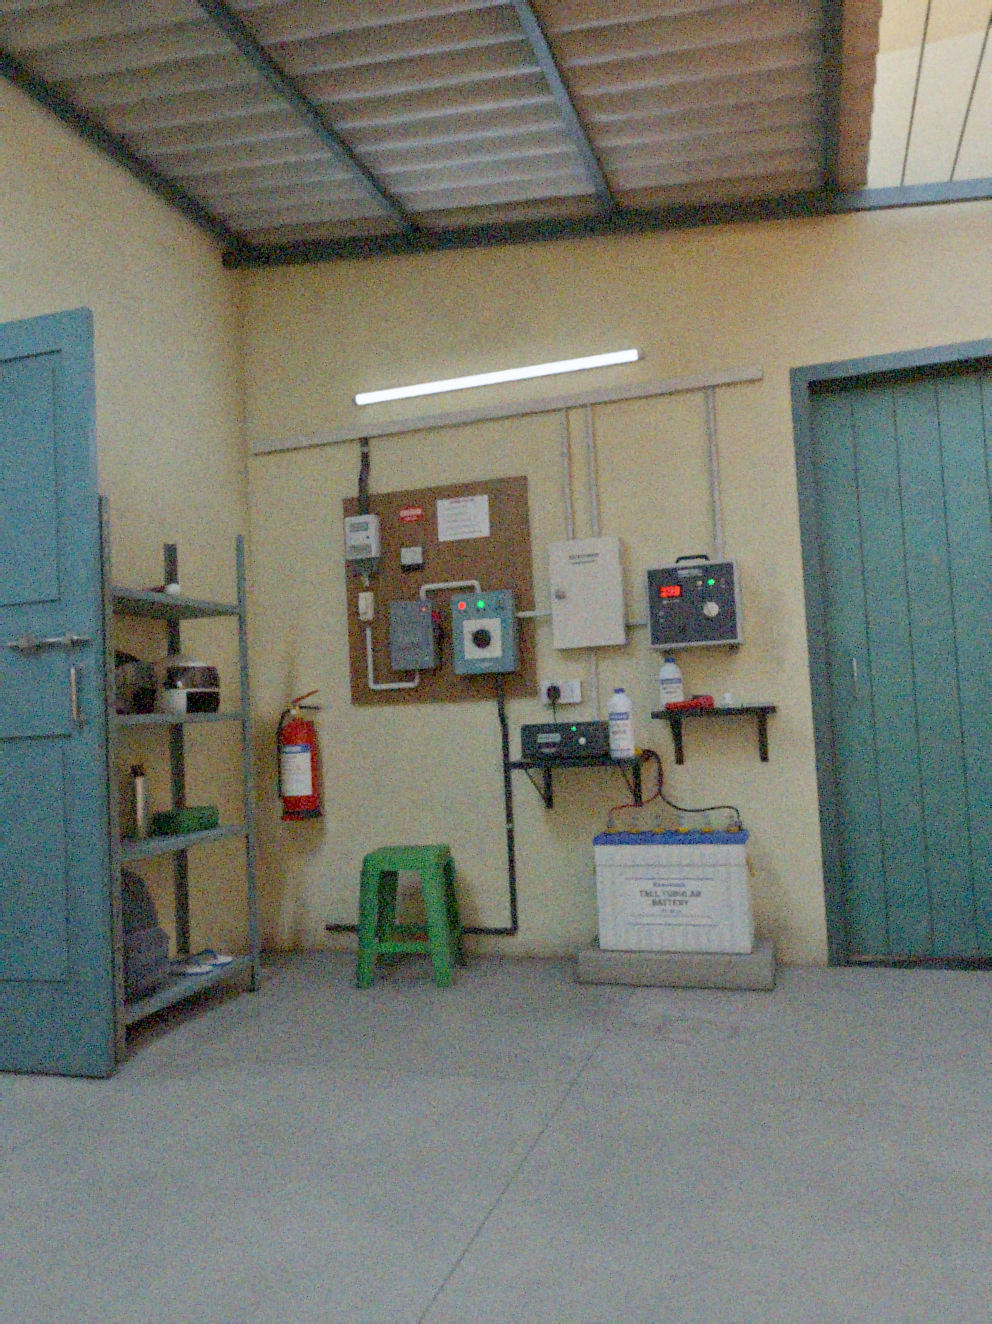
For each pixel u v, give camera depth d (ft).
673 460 11.900
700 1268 5.301
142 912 9.899
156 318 12.029
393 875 12.230
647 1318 4.890
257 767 13.525
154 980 9.800
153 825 10.887
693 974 10.557
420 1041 9.262
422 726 12.806
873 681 11.479
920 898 11.242
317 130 10.340
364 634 12.983
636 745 11.522
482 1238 5.716
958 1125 6.893
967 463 11.244
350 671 13.028
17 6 8.844
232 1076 8.581
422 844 12.750
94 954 8.720
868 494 11.567
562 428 12.253
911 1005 9.604
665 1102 7.548
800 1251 5.417
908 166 11.176
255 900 11.399
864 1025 9.088
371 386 13.207
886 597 11.466
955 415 11.301
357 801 13.061
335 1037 9.505
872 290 11.252
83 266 10.851
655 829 11.167
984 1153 6.457
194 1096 8.156
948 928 11.141
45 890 8.905
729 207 11.353
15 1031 8.927
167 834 10.826
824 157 10.676
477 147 10.896
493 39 8.935
